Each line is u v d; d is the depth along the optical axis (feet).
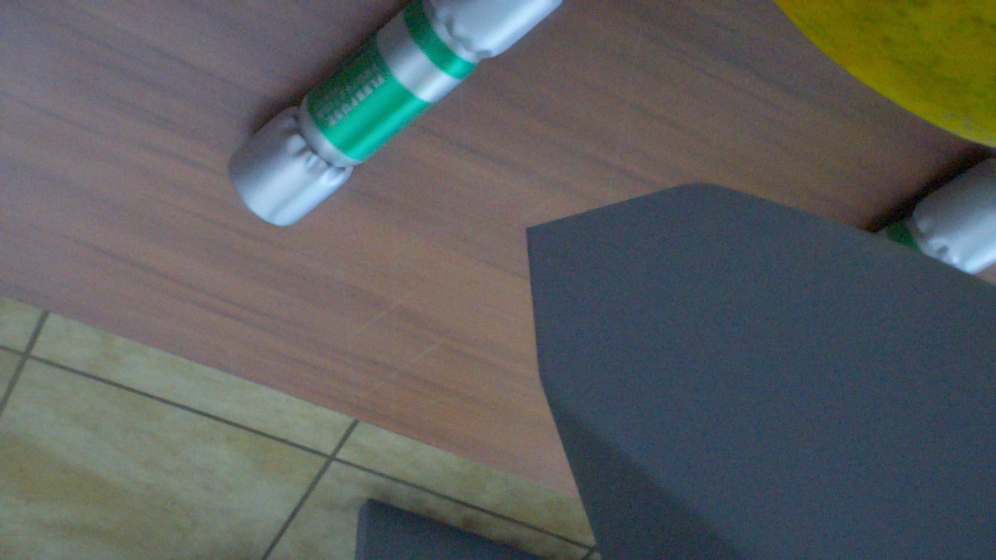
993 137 0.457
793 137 0.664
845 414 0.187
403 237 0.698
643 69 0.639
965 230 0.651
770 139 0.665
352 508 4.689
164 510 4.672
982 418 0.178
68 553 4.793
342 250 0.702
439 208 0.687
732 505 0.176
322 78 0.639
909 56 0.424
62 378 4.289
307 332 0.736
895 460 0.175
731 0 0.618
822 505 0.171
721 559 0.178
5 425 4.408
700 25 0.626
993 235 0.649
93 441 4.462
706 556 0.184
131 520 4.699
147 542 4.770
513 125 0.657
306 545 4.801
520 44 0.630
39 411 4.374
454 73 0.593
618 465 0.201
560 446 0.794
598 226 0.281
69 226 0.690
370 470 4.575
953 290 0.212
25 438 4.446
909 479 0.171
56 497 4.619
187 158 0.666
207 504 4.660
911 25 0.406
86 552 4.792
